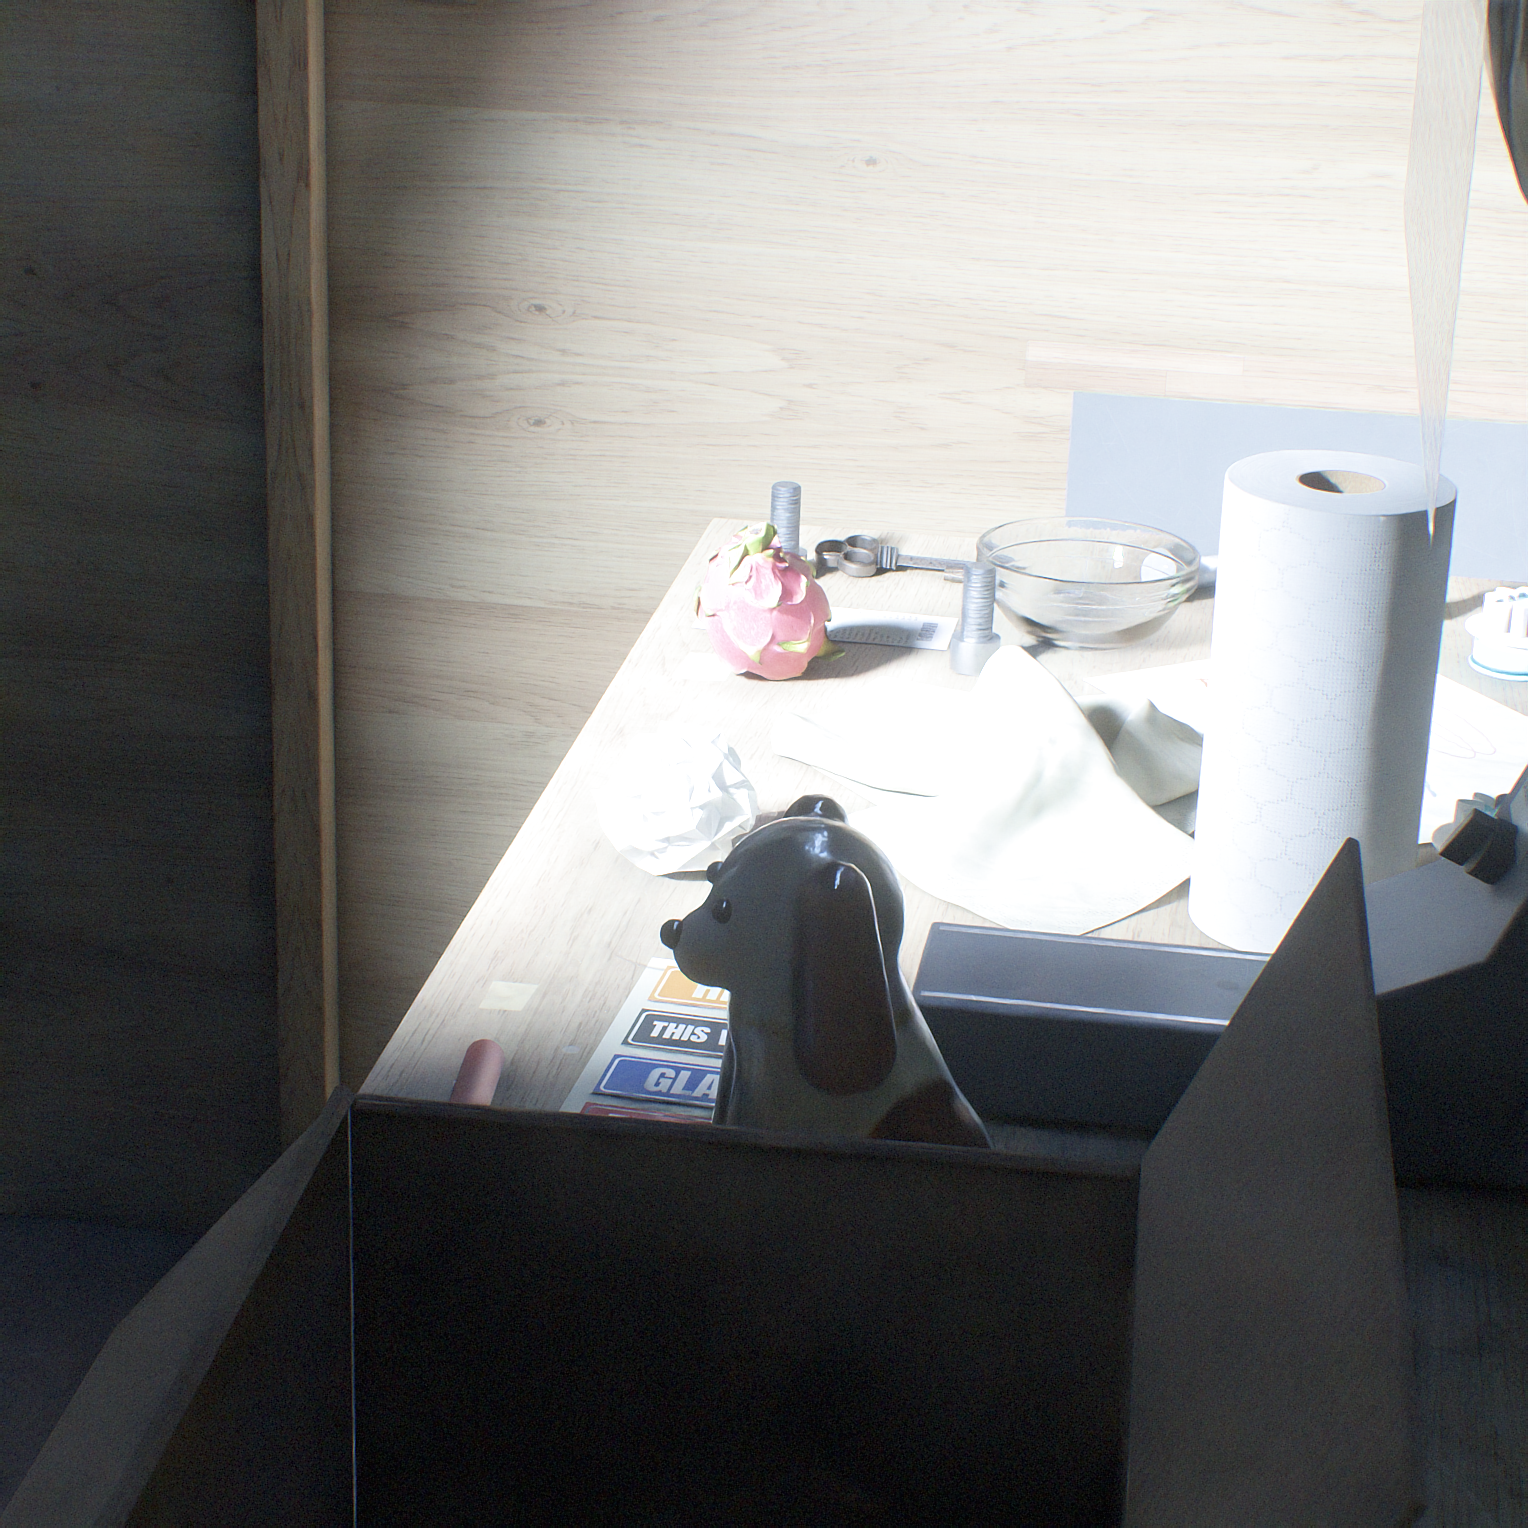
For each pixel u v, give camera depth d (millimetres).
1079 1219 997
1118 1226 996
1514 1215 1404
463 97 2697
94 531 2884
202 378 2818
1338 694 1586
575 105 2685
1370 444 2676
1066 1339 1012
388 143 2721
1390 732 1600
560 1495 1054
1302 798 1607
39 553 2899
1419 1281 1349
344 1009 3009
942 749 1827
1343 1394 698
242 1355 908
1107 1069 1443
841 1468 1038
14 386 2848
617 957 1618
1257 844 1625
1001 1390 1021
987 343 2699
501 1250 1026
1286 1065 878
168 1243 3104
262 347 2800
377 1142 1018
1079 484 2727
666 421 2766
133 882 2998
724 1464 1043
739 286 2715
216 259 2779
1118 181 2636
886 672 2018
